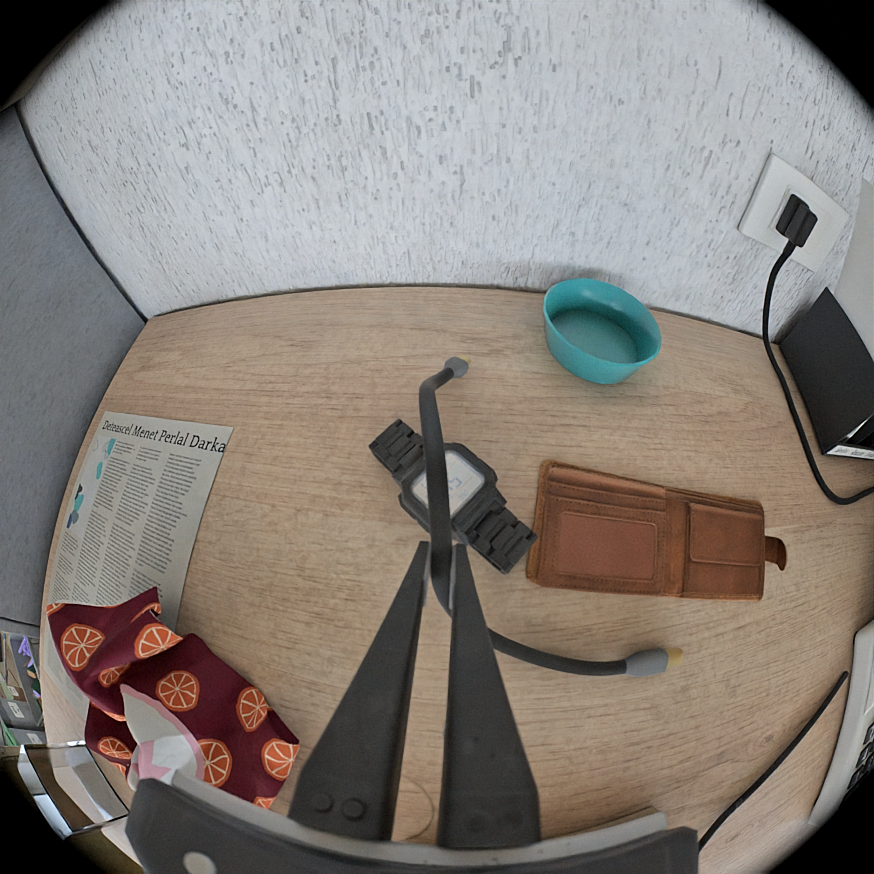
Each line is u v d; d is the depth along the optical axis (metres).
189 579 0.165
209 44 0.070
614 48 0.078
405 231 0.232
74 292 0.193
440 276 0.270
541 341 0.232
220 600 0.159
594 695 0.127
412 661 0.076
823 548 0.133
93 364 0.243
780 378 0.204
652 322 0.201
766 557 0.141
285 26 0.076
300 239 0.239
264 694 0.134
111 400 0.246
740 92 0.063
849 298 0.110
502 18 0.078
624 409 0.202
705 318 0.249
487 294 0.259
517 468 0.189
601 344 0.223
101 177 0.134
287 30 0.079
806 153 0.066
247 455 0.203
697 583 0.143
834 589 0.114
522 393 0.212
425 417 0.130
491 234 0.227
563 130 0.142
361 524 0.179
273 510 0.185
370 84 0.125
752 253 0.169
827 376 0.156
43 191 0.097
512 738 0.050
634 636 0.139
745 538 0.148
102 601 0.152
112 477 0.202
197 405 0.228
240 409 0.222
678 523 0.162
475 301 0.256
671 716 0.111
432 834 0.091
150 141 0.125
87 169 0.118
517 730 0.053
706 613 0.136
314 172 0.184
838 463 0.161
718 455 0.181
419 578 0.104
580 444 0.193
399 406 0.213
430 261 0.257
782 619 0.120
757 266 0.177
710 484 0.172
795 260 0.145
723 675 0.115
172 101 0.101
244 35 0.073
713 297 0.225
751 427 0.188
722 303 0.226
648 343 0.204
